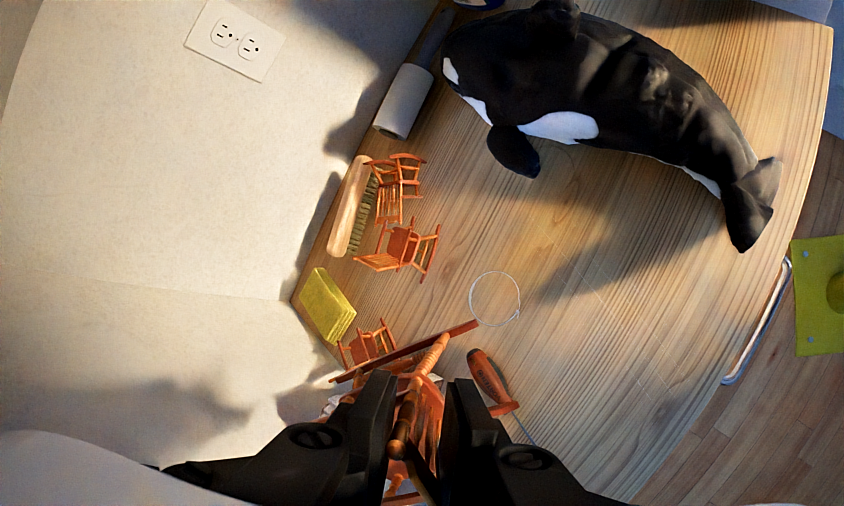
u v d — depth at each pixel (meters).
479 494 0.051
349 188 0.469
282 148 0.458
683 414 0.236
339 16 0.414
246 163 0.430
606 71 0.249
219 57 0.334
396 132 0.450
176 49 0.297
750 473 0.666
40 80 0.200
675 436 0.235
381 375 0.089
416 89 0.443
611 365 0.284
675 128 0.227
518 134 0.345
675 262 0.265
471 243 0.395
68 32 0.200
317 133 0.486
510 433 0.327
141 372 0.268
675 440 0.234
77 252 0.303
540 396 0.318
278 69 0.398
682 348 0.249
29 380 0.167
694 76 0.214
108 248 0.333
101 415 0.198
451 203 0.421
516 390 0.334
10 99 0.181
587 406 0.289
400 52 0.512
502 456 0.056
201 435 0.251
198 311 0.417
